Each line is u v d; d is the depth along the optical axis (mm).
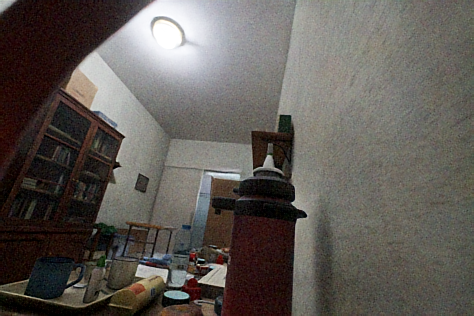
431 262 164
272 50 2133
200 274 971
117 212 3139
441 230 157
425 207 175
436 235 161
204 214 6084
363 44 328
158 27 1985
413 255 183
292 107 1230
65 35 77
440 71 173
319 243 456
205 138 4427
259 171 501
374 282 237
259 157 1364
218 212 503
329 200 418
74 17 76
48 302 423
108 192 2914
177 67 2549
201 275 971
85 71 2375
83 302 490
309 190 598
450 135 158
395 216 212
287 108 1552
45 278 484
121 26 92
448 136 159
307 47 883
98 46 91
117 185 3083
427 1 196
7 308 424
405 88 215
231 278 414
